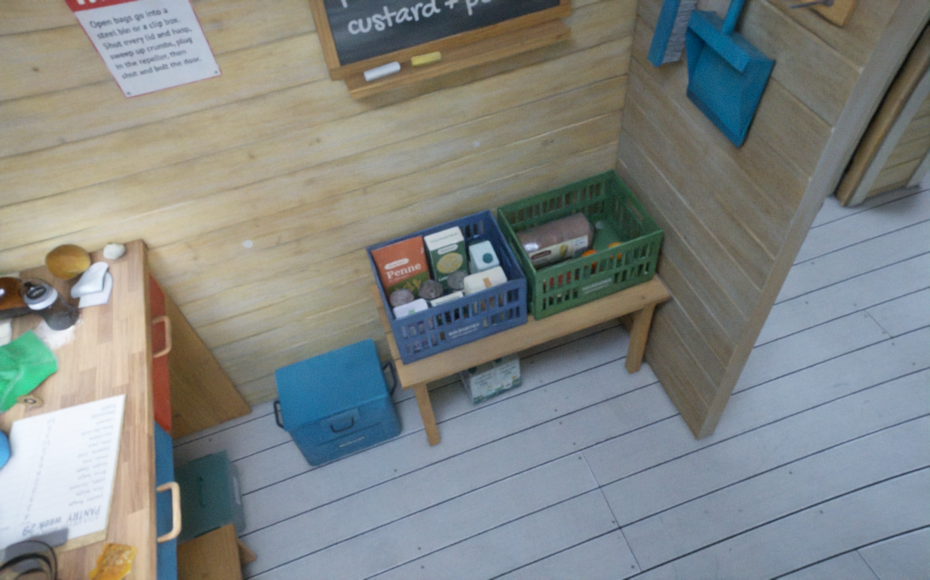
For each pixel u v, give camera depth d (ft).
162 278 5.975
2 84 4.414
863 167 8.467
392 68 4.990
